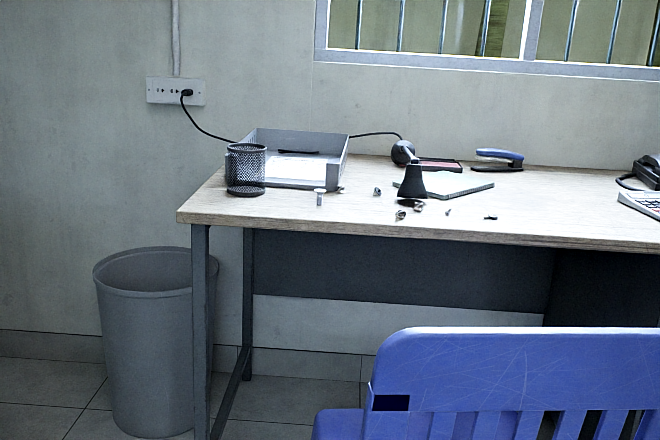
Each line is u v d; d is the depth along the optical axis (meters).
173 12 1.663
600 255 1.495
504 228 1.158
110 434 1.677
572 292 1.660
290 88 1.729
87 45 1.719
